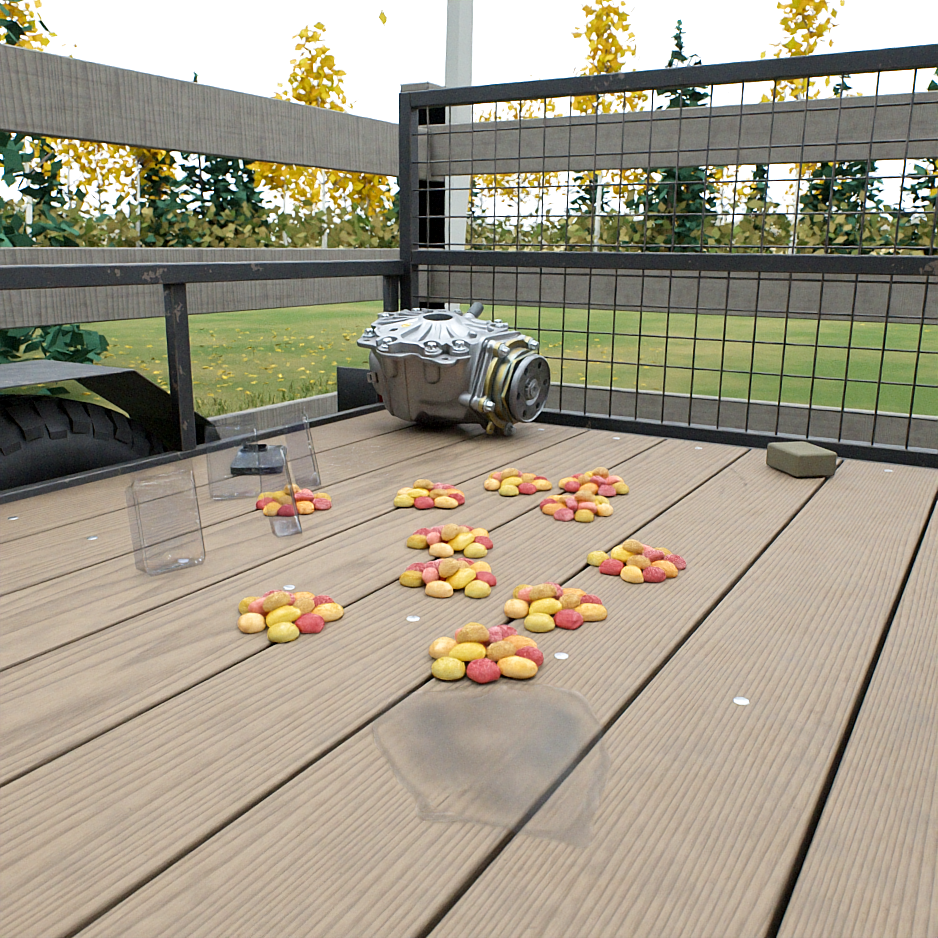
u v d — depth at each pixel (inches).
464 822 21.23
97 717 25.78
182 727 25.29
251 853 20.09
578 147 95.44
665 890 19.04
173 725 25.39
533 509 47.09
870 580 36.96
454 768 23.42
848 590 35.86
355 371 75.22
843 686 27.99
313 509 45.60
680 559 37.96
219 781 22.76
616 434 65.30
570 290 99.10
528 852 20.20
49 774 23.00
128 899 18.65
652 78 60.89
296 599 33.32
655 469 55.11
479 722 25.69
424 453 59.13
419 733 25.08
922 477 53.74
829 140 83.27
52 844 20.33
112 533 42.09
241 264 58.12
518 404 61.47
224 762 23.60
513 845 20.43
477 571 36.64
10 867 19.57
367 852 20.15
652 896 18.86
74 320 67.85
